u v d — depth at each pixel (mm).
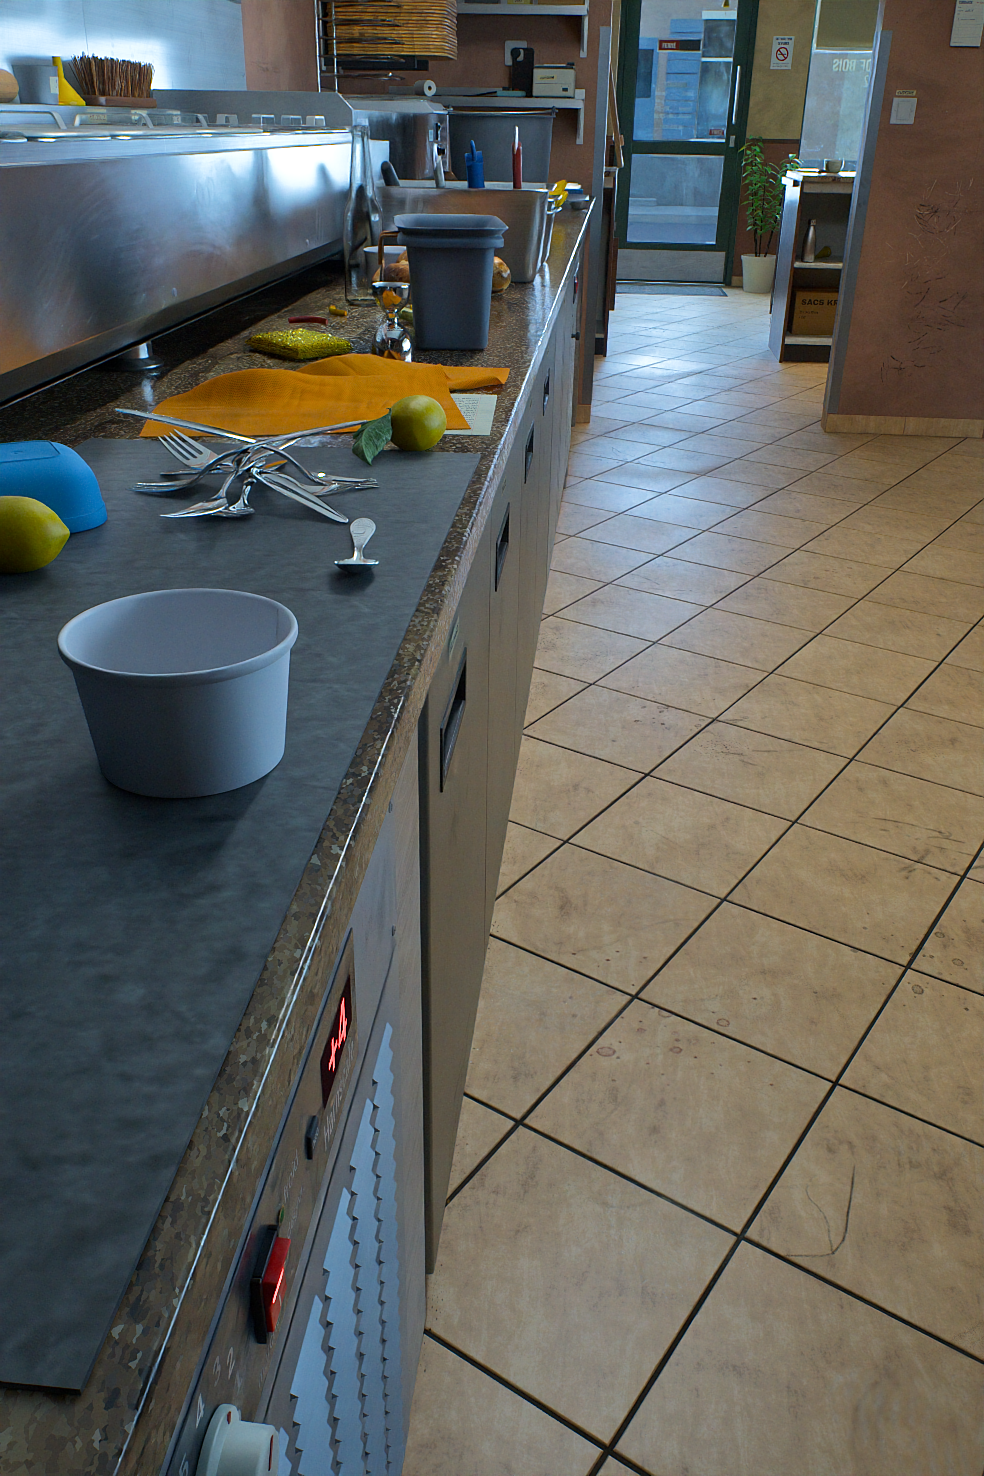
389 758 538
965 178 4552
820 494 4169
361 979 642
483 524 912
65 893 426
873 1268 1339
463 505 876
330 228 1868
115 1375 267
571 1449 1151
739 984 1779
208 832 464
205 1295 302
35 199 916
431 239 1384
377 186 2020
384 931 710
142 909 419
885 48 4385
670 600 3213
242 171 1416
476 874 1327
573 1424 1174
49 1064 350
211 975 387
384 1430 837
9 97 1681
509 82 4548
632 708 2614
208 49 2629
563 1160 1471
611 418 5188
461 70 4545
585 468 4427
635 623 3060
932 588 3333
